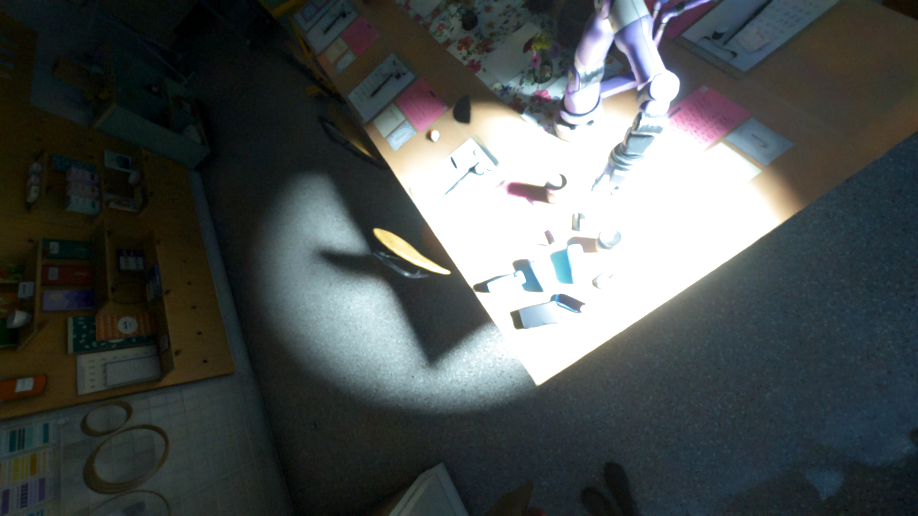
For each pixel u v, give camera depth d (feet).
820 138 2.173
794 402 3.603
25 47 7.097
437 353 5.397
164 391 5.266
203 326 6.446
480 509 4.566
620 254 2.483
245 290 7.627
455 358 5.257
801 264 3.877
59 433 3.985
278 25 10.141
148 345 5.371
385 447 5.337
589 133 2.710
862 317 3.556
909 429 3.216
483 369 5.041
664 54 2.735
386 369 5.687
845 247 3.757
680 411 3.981
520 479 4.468
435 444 5.036
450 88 3.562
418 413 5.266
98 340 4.746
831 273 3.750
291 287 7.070
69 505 3.684
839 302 3.661
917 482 3.109
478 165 3.019
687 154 2.469
